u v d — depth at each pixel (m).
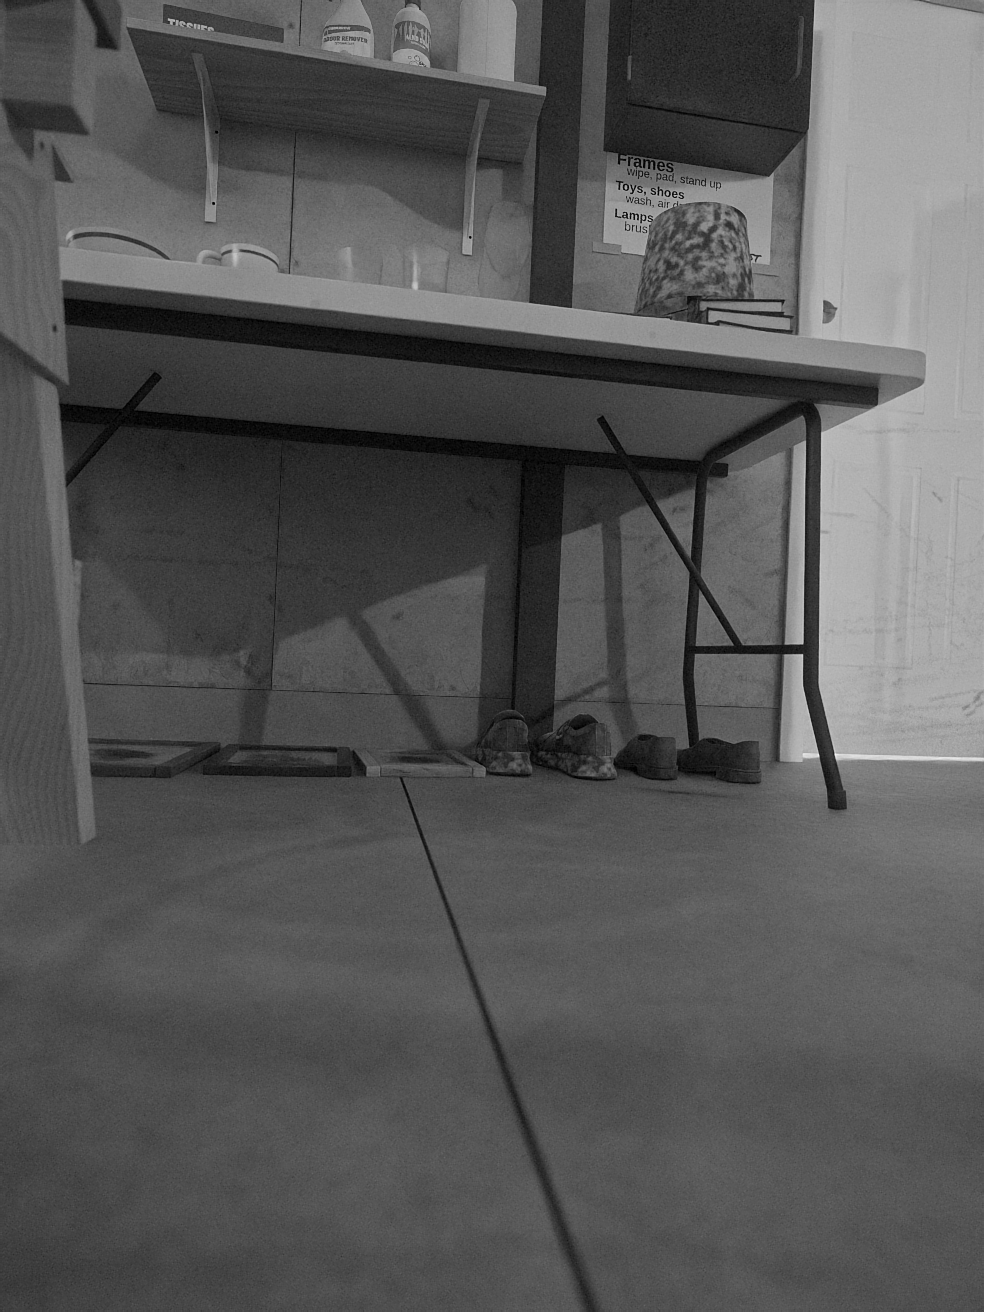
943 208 2.220
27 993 0.518
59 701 0.840
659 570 1.984
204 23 1.619
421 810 1.184
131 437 1.778
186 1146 0.367
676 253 1.677
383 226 1.864
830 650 2.171
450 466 1.895
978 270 2.238
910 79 2.196
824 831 1.162
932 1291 0.300
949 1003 0.567
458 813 1.174
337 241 1.847
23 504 0.775
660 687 1.987
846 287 2.169
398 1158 0.365
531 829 1.086
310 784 1.370
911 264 2.202
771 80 1.821
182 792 1.243
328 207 1.843
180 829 0.994
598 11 1.945
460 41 1.752
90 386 1.552
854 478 2.182
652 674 1.983
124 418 1.438
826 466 2.169
